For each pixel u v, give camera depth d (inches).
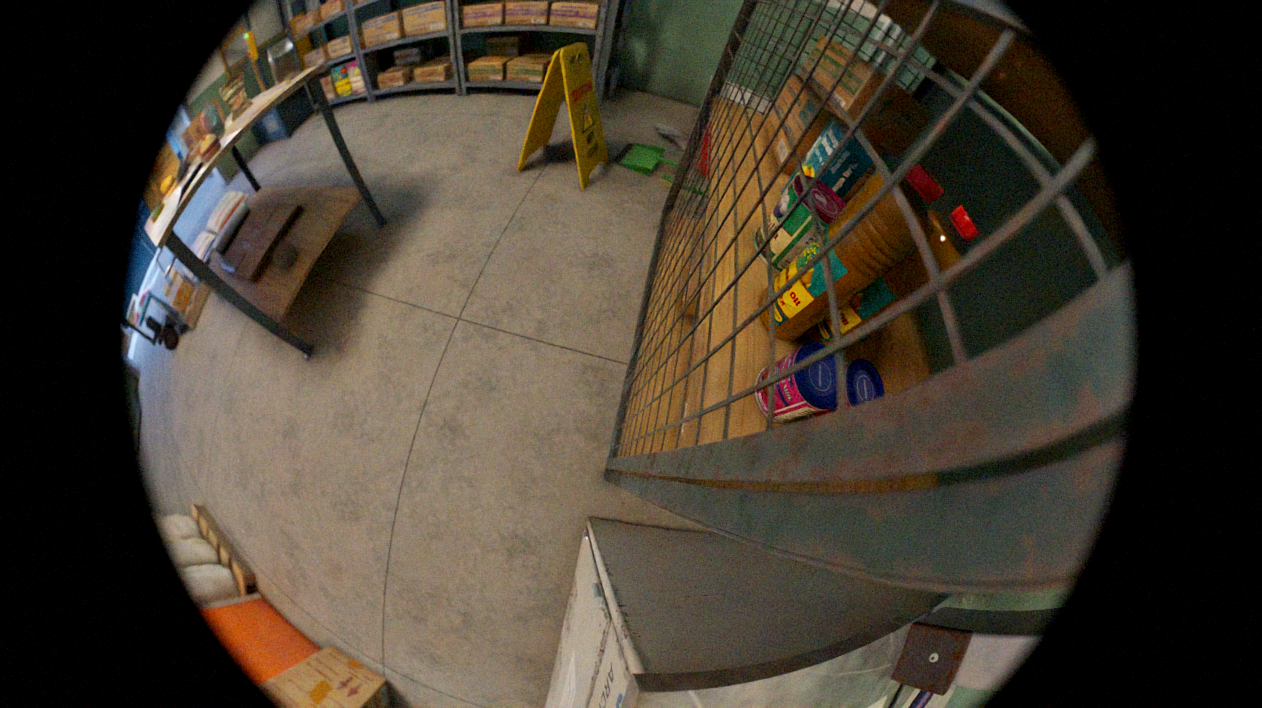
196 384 17.40
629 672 5.29
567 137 56.21
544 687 20.31
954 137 13.93
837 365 4.03
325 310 32.82
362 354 32.23
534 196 47.59
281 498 20.53
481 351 36.14
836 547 3.02
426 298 37.23
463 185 46.33
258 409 23.64
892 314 3.02
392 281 37.07
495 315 38.30
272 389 25.77
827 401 10.72
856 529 2.84
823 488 12.33
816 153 15.65
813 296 11.53
